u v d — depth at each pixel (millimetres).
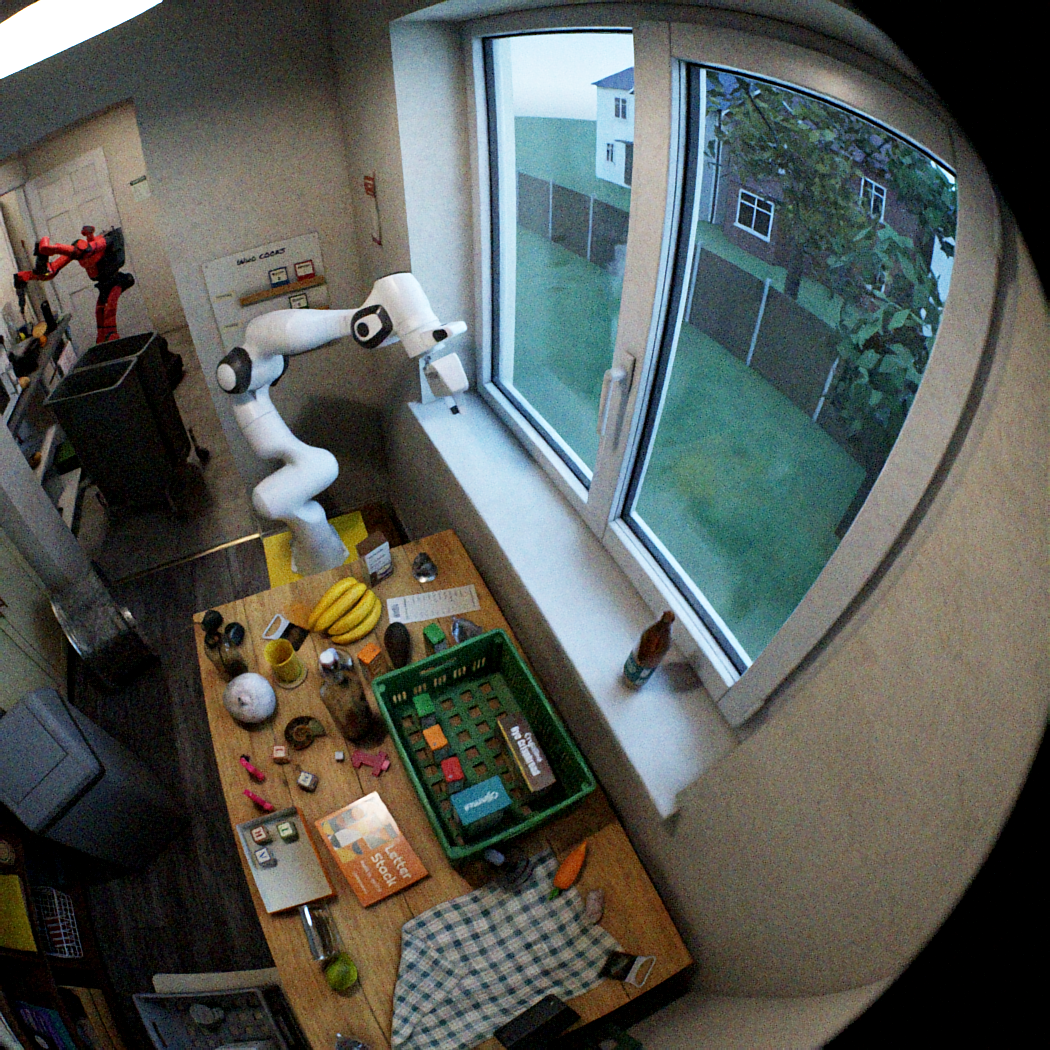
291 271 1622
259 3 925
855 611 483
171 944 1230
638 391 810
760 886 496
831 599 505
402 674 1043
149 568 2462
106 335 3053
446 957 748
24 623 1721
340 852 904
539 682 1167
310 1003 673
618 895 796
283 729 1128
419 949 756
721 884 602
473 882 862
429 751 997
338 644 1280
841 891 321
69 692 1969
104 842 1228
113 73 911
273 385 1371
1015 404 129
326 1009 664
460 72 893
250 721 1090
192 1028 734
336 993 693
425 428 1449
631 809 911
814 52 211
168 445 2687
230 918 1335
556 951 730
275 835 948
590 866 853
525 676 1017
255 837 914
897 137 199
